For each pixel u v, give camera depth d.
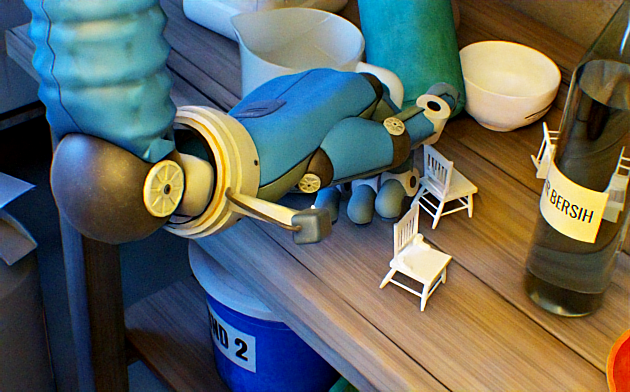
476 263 0.984
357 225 0.885
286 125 0.727
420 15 1.082
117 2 0.560
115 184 0.599
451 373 0.869
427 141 0.833
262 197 0.711
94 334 1.507
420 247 0.941
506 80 1.205
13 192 1.014
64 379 1.805
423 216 1.033
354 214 0.875
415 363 0.875
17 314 1.163
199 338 1.595
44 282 1.991
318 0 1.285
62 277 2.007
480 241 1.010
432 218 1.032
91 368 1.554
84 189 0.602
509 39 1.333
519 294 0.954
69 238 1.420
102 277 1.456
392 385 0.874
